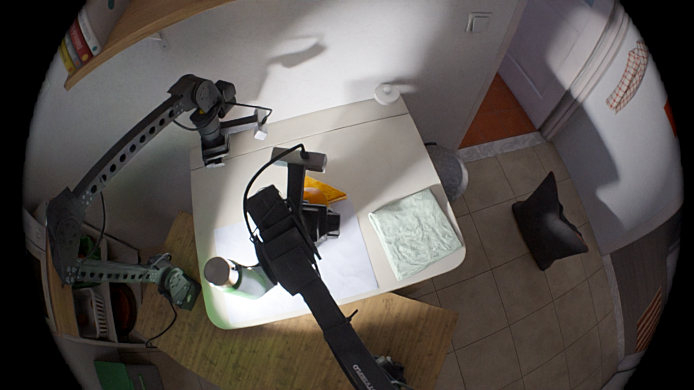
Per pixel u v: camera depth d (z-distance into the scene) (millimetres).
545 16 1331
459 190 1254
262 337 769
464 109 1214
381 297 815
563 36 1271
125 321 1242
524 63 1734
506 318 1415
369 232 832
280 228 441
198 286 793
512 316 1417
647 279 1405
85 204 362
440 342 763
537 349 1331
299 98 908
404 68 905
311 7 618
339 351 325
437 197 870
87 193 361
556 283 1472
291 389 712
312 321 790
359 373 308
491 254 1553
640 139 1012
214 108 622
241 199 868
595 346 1284
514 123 1891
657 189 929
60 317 609
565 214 1635
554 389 1214
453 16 733
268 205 444
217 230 832
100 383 889
